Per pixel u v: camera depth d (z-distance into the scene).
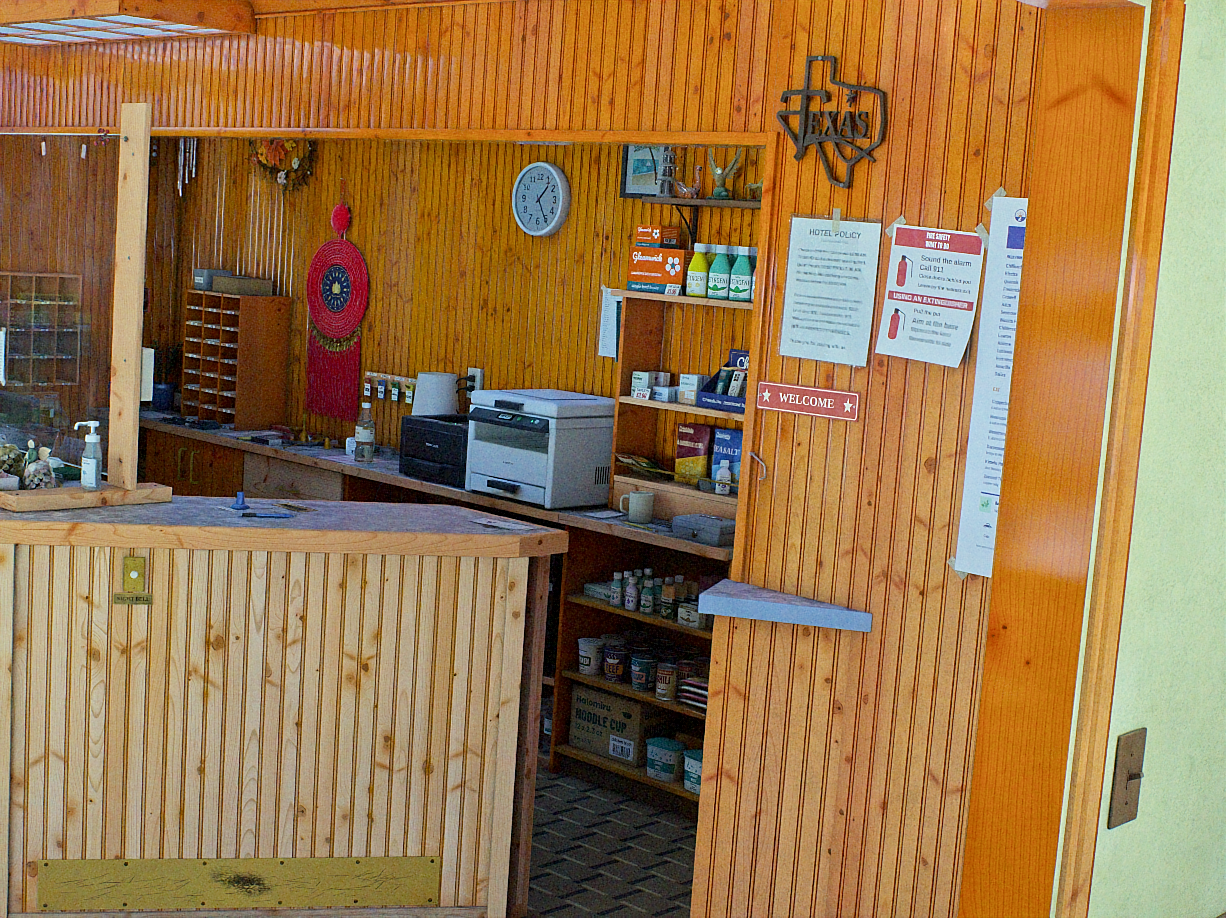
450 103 4.426
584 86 4.098
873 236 3.550
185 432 7.320
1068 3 1.868
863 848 3.636
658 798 5.640
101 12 4.724
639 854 5.194
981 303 3.385
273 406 7.489
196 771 4.310
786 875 3.721
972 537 3.417
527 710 4.534
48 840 4.250
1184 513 2.080
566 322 6.344
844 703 3.654
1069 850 1.965
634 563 6.077
